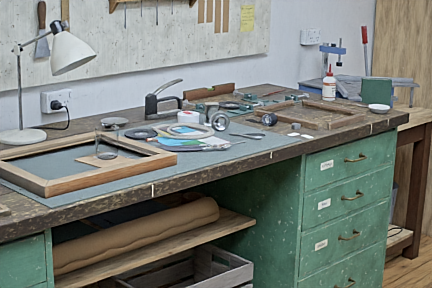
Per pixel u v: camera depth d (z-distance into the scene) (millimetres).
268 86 3573
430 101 4056
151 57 3085
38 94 2778
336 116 3026
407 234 3812
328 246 2955
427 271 3759
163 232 2663
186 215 2755
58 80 2785
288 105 3158
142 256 2562
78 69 2840
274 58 3690
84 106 2941
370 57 4288
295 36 3770
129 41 2986
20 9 2606
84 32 2823
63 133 2675
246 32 3455
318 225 2878
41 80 2732
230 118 2947
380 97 3418
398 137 3539
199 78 3356
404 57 4121
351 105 3225
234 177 2965
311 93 3446
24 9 2617
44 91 2794
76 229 2641
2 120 2690
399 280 3657
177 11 3131
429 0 3948
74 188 2073
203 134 2646
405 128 3491
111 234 2526
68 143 2446
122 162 2334
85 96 2934
